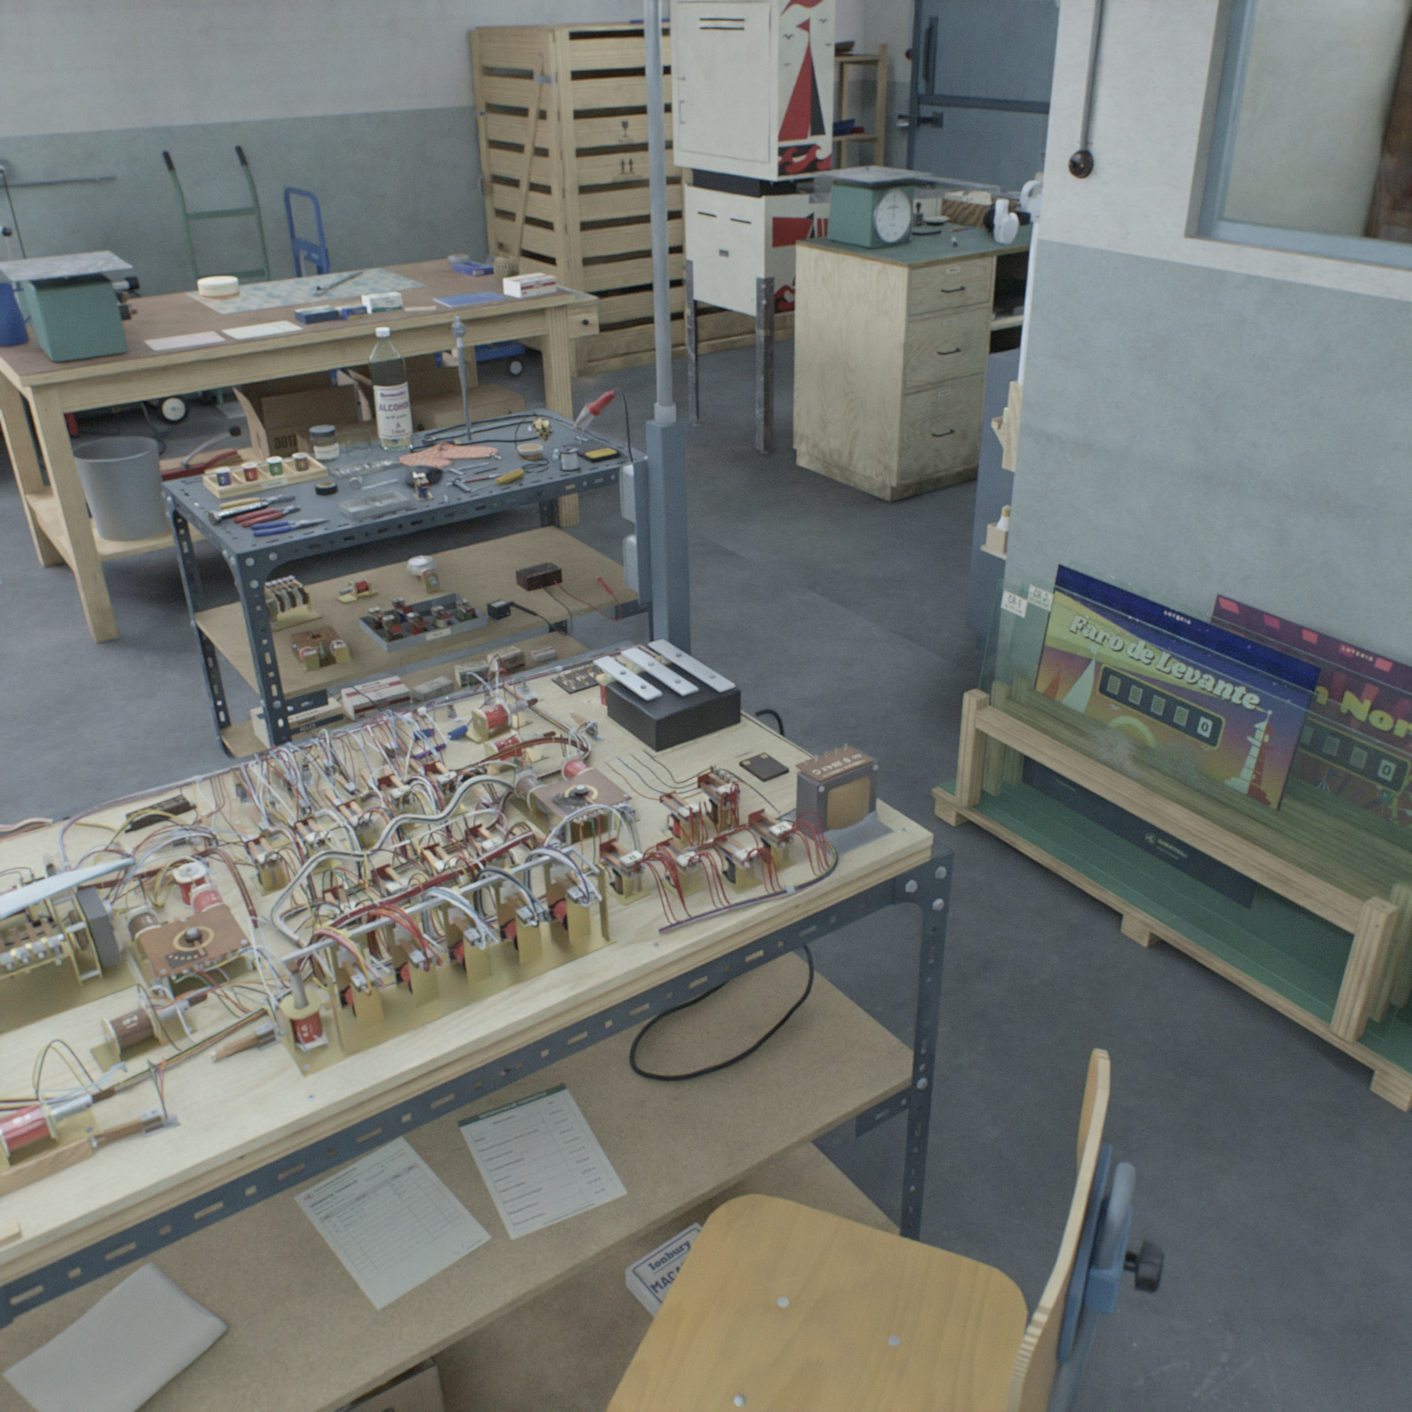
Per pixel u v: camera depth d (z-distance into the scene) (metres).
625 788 1.700
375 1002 1.305
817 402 5.390
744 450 5.820
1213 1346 1.982
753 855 1.489
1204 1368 1.951
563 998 1.349
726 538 4.901
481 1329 1.857
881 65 7.832
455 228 7.143
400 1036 1.304
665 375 1.926
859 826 1.610
